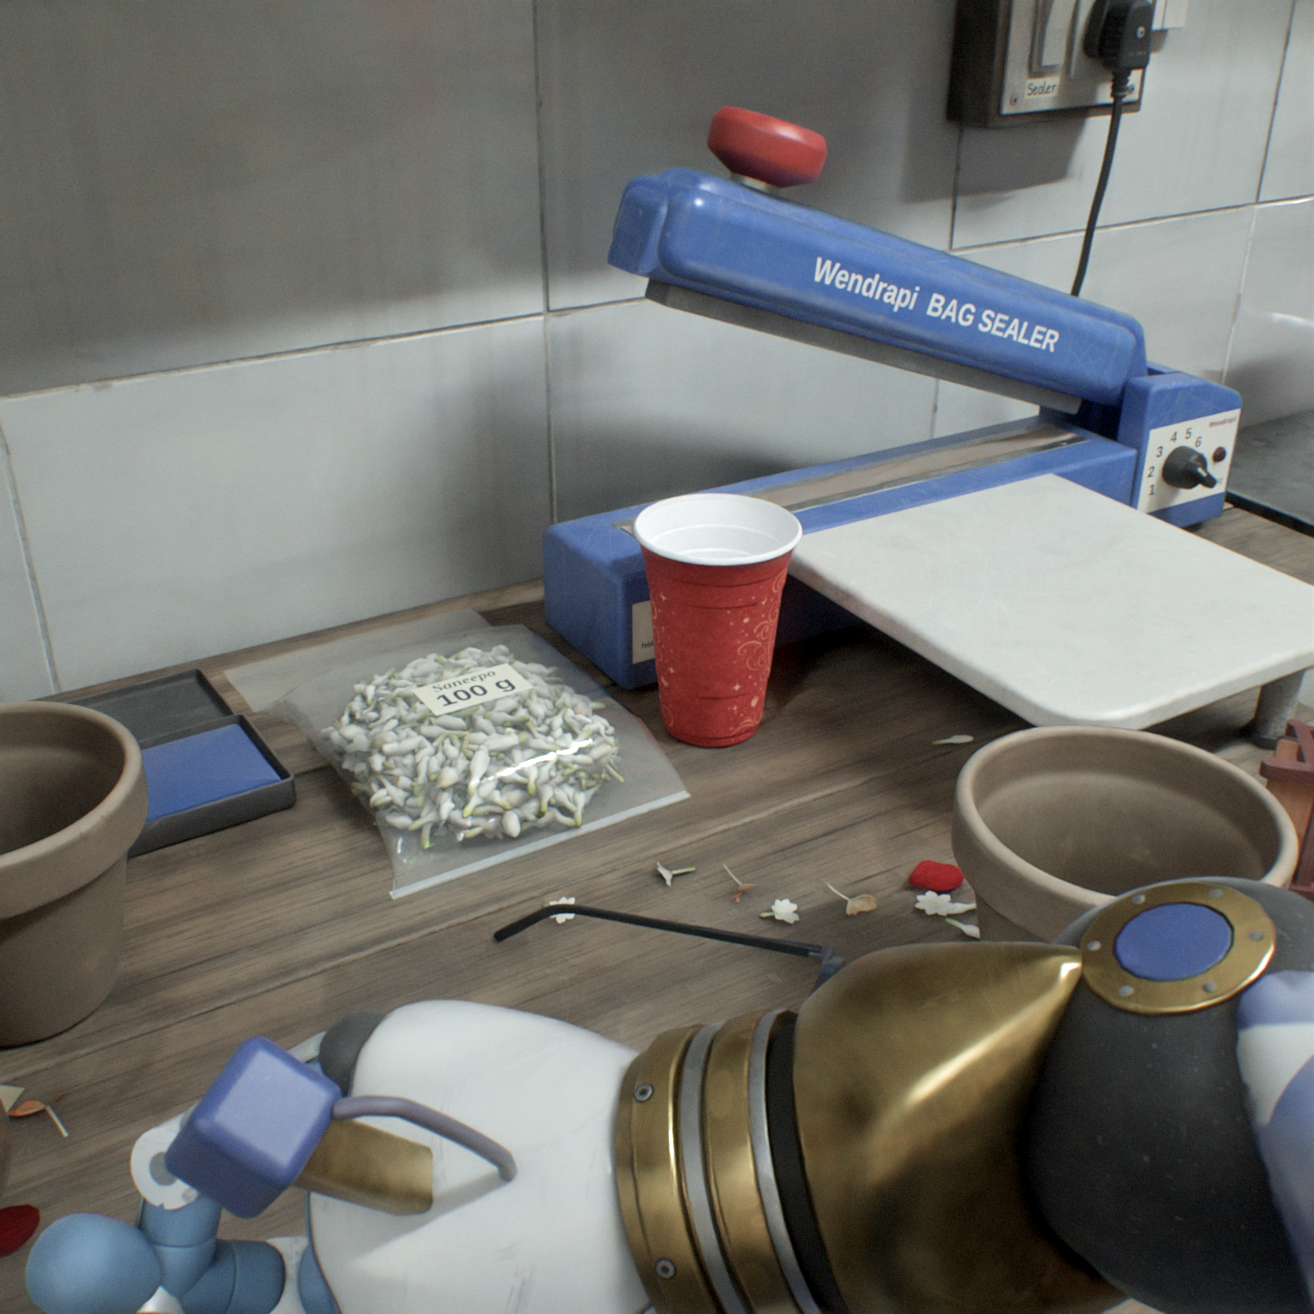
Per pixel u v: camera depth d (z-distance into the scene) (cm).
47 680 78.6
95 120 68.7
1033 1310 25.6
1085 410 96.1
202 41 69.7
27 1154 50.4
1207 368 116.4
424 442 84.2
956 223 97.4
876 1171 24.0
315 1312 33.1
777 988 57.8
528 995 57.4
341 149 75.0
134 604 79.3
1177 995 23.1
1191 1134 22.3
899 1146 23.9
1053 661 65.7
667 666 71.8
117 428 75.0
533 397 86.6
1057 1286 25.7
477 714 70.3
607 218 84.2
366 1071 28.9
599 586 76.0
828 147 89.9
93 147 69.1
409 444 83.7
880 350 80.7
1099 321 86.6
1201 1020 22.7
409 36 74.4
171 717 75.7
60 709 57.1
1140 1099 22.7
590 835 67.0
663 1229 25.7
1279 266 115.8
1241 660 65.8
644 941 60.3
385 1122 27.2
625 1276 26.4
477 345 83.3
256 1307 32.8
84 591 77.6
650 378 90.2
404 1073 28.4
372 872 64.5
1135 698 62.8
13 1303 45.2
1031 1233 25.1
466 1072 28.2
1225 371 117.7
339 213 76.3
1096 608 70.4
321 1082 22.3
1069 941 25.6
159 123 70.2
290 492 81.2
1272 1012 22.1
